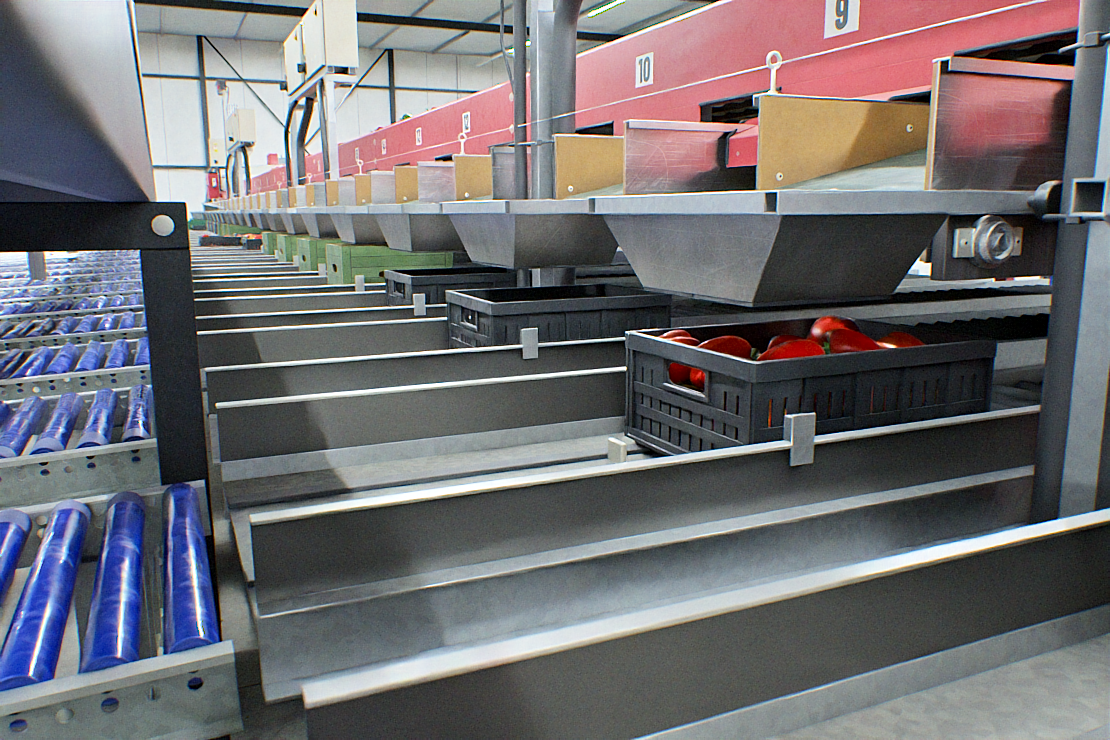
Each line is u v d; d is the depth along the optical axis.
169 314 1.118
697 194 1.012
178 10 20.473
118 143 0.228
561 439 1.327
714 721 0.554
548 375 1.301
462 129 3.729
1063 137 1.105
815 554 0.967
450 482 1.122
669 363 1.166
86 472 1.330
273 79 24.387
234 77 23.972
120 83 0.291
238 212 6.945
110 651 0.688
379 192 3.724
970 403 1.159
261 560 0.715
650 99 2.313
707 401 1.085
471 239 1.850
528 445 1.296
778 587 0.567
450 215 1.928
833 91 1.688
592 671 0.510
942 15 1.449
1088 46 0.892
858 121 1.373
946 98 1.015
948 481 1.030
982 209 1.000
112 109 0.209
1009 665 0.665
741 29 1.938
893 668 0.615
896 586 0.603
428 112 4.168
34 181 3.678
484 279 2.415
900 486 1.004
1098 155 0.902
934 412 1.132
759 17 1.878
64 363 2.083
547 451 1.264
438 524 0.774
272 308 2.561
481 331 1.731
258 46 24.090
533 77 2.204
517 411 1.289
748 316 2.714
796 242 0.943
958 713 0.602
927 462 1.015
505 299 1.963
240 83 24.058
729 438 1.056
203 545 0.930
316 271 3.601
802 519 0.916
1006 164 1.072
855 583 0.586
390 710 0.460
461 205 1.801
